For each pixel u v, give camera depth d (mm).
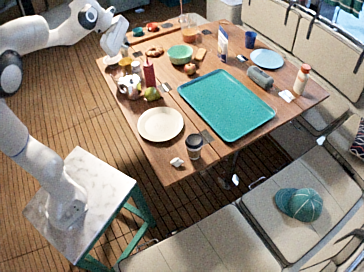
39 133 2055
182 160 935
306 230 986
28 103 2343
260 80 1179
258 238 997
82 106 2250
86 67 2672
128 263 944
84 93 2371
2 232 1407
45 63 2834
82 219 912
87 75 2568
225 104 1138
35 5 4053
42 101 2343
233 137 1014
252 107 1120
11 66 454
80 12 722
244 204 1112
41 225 883
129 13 3588
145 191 1672
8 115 532
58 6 4347
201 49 1428
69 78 2561
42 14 4188
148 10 3610
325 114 1439
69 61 2795
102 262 1343
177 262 940
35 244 1384
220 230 1028
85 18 729
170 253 970
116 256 1374
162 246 995
